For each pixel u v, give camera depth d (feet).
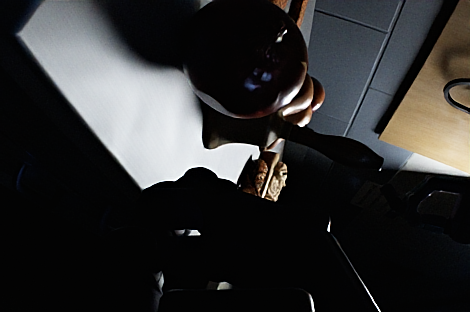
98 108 0.619
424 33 2.338
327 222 0.273
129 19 0.605
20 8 0.399
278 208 0.290
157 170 0.961
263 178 2.304
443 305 9.546
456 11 2.003
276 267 0.307
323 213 0.282
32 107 0.790
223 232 0.305
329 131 4.021
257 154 2.406
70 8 0.464
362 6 2.377
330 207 6.127
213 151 1.402
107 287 0.256
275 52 0.742
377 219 5.770
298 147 4.497
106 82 0.613
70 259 6.529
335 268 0.233
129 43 0.634
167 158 0.998
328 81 3.268
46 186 2.563
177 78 0.876
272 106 0.786
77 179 1.503
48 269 5.915
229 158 1.694
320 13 2.596
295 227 0.271
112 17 0.559
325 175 5.080
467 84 2.355
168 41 0.766
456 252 5.682
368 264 8.632
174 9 0.736
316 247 0.249
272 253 0.287
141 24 0.645
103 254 0.284
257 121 1.202
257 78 0.737
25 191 1.846
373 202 5.175
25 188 1.842
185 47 0.767
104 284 0.261
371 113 3.418
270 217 0.285
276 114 1.211
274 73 0.744
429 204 4.566
